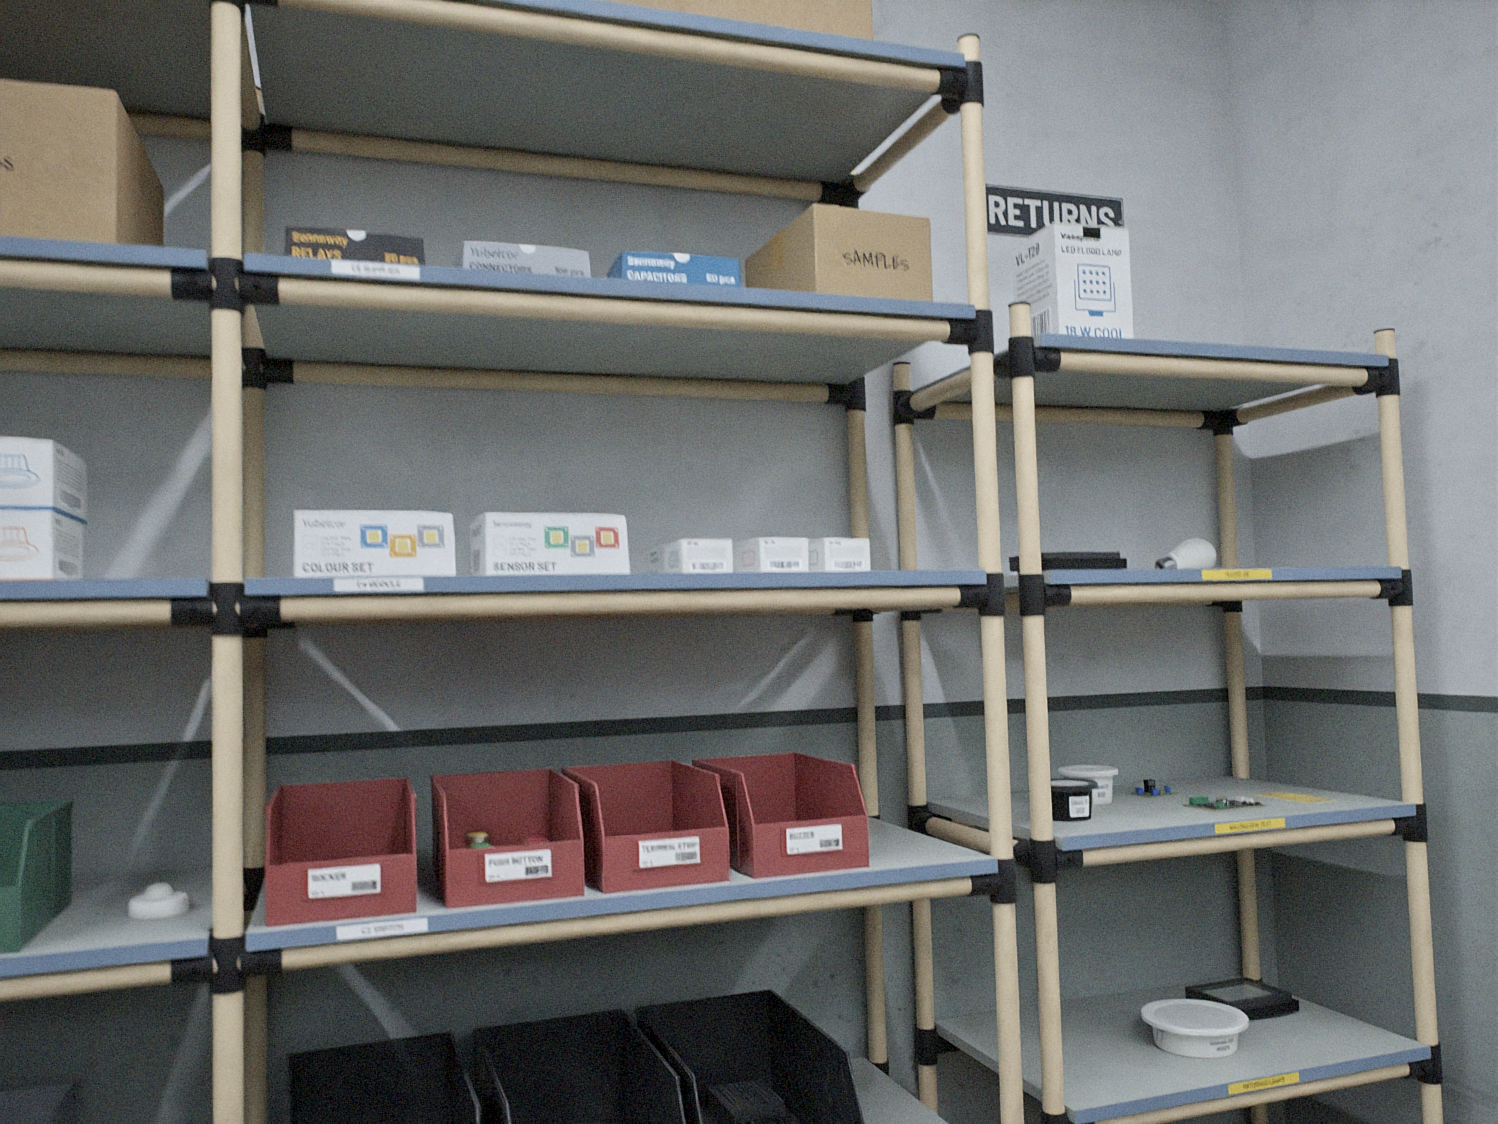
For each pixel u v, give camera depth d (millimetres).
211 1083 1595
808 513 1929
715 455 1884
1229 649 2138
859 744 1897
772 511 1909
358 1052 1555
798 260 1560
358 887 1261
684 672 1844
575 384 1774
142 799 1591
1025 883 2012
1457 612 1813
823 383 1910
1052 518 2077
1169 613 2143
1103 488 2115
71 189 1224
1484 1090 1776
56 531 1245
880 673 1951
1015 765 2021
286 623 1621
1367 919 1976
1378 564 1950
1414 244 1880
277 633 1659
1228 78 2266
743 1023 1726
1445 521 1831
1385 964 1943
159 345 1553
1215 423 2147
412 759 1706
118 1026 1564
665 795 1609
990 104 2091
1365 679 1977
